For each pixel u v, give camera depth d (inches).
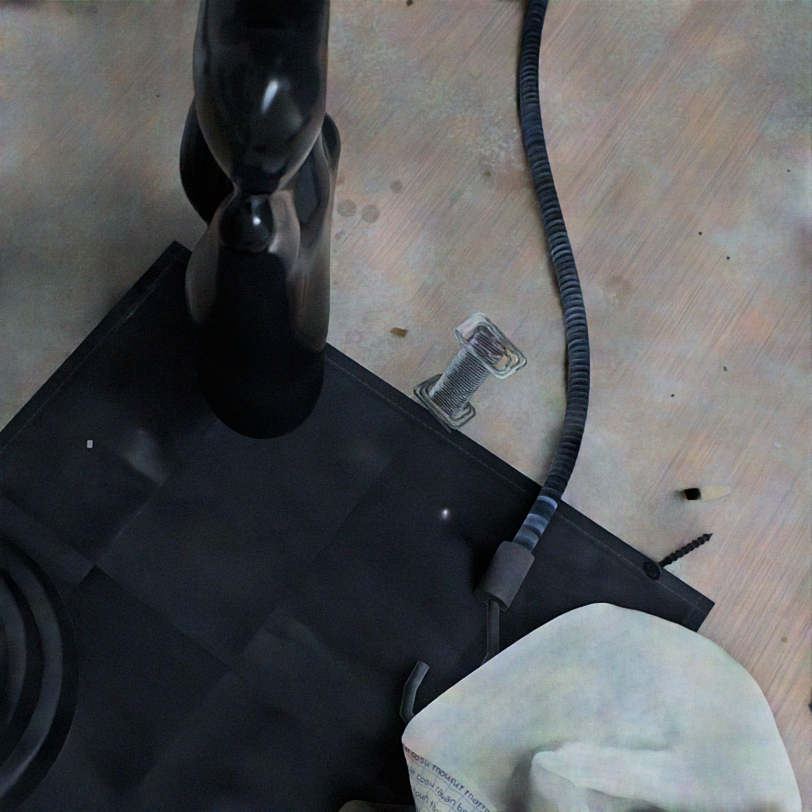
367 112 17.02
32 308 15.89
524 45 17.14
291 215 10.21
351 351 15.69
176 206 16.45
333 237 16.30
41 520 14.80
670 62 17.34
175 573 14.56
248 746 13.83
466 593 14.48
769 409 15.41
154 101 17.08
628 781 13.50
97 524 14.78
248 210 9.46
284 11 8.83
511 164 16.71
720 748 13.54
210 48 8.81
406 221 16.39
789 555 14.72
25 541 14.70
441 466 15.06
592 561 14.63
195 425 15.25
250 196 9.45
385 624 14.34
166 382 15.46
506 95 17.13
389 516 14.82
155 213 16.42
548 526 14.78
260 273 10.50
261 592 14.48
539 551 14.67
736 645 14.32
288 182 9.54
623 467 15.11
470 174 16.66
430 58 17.36
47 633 13.29
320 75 8.82
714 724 13.62
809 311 15.91
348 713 13.97
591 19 17.61
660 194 16.55
